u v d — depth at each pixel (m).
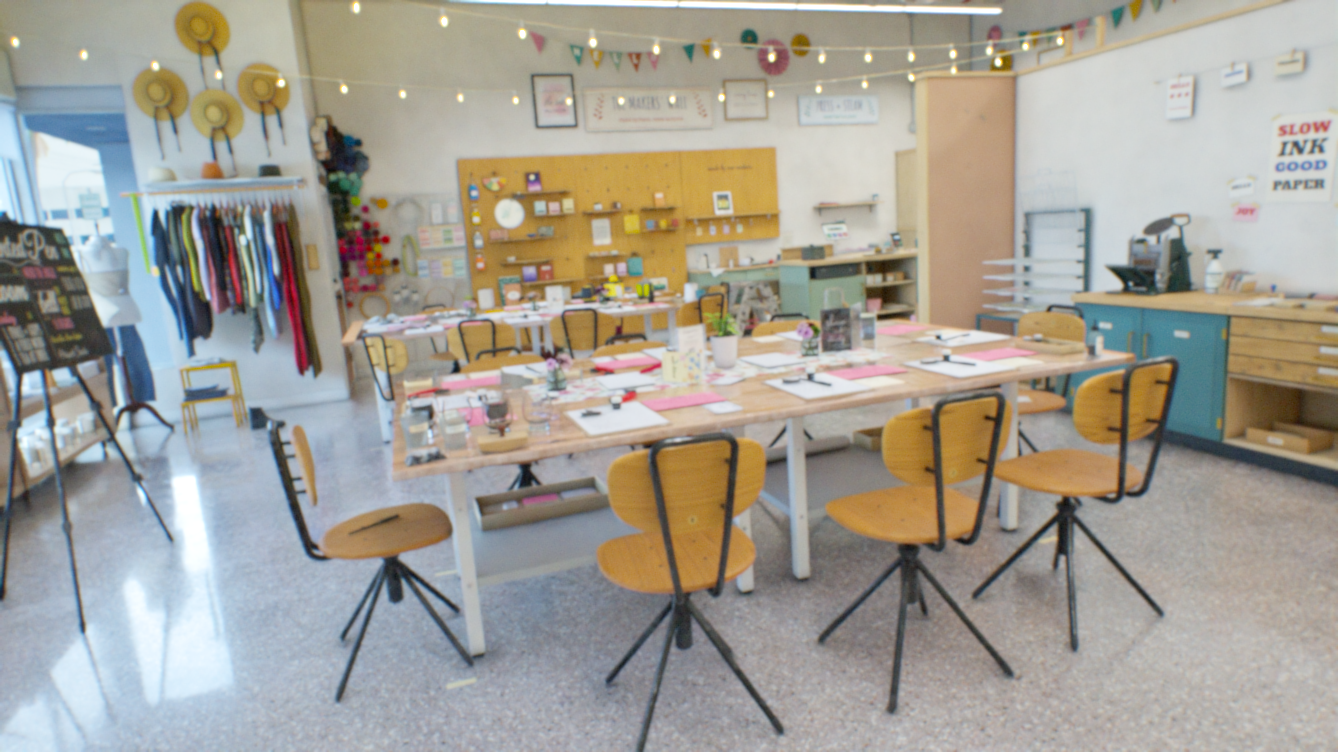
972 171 5.374
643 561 2.010
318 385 6.806
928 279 5.380
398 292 7.992
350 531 2.444
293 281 6.178
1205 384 3.782
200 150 6.257
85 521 4.082
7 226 2.943
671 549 1.773
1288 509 3.144
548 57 8.168
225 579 3.213
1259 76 3.888
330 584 3.091
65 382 5.304
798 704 2.113
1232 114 4.035
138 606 3.018
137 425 6.395
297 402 6.767
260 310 6.570
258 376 6.639
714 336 2.991
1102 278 4.916
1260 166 3.937
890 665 2.264
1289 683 2.052
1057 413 4.799
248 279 6.224
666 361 2.765
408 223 7.959
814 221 9.468
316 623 2.774
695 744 1.981
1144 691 2.062
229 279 6.010
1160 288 4.342
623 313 5.270
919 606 2.588
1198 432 3.850
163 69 6.084
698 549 2.060
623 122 8.507
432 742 2.064
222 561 3.407
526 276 8.341
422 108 7.842
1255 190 3.974
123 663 2.592
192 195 6.285
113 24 5.949
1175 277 4.198
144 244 5.959
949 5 8.129
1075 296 4.445
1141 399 2.203
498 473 4.398
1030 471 2.435
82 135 7.498
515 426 2.291
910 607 2.586
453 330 4.317
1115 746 1.864
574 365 3.282
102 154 8.004
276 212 6.360
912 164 9.419
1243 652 2.203
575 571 3.048
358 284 7.890
